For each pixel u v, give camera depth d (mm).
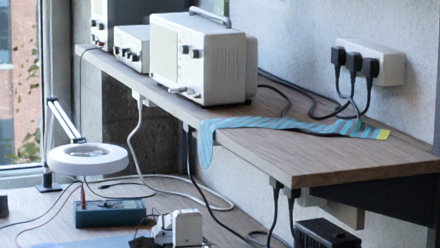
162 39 2516
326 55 2496
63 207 2998
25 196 3087
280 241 2758
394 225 2280
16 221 2880
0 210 2918
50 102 2966
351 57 2249
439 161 2004
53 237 2767
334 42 2455
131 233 2805
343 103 2441
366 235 2393
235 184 3047
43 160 3126
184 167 3299
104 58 2918
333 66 2470
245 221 2903
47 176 3131
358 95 2376
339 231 2273
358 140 2128
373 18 2288
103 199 2884
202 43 2317
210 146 2219
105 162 2497
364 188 1984
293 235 2148
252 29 2857
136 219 2856
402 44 2192
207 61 2322
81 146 2616
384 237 2321
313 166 1953
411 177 2016
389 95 2257
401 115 2220
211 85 2338
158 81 2566
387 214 2016
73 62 3525
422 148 2076
